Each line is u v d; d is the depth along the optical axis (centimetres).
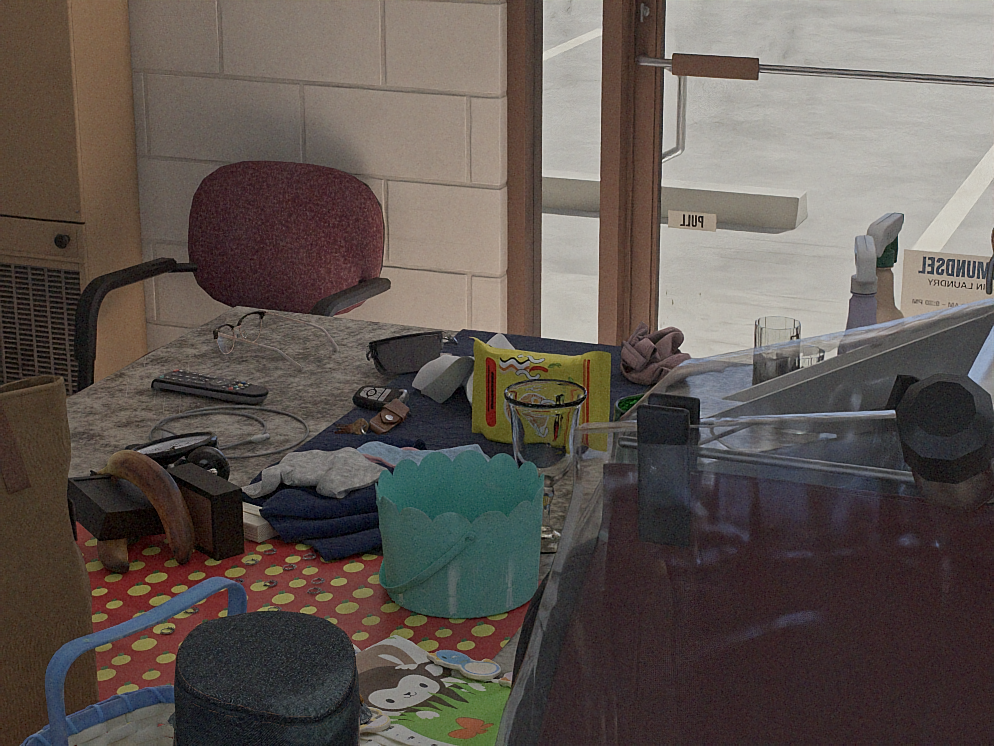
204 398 288.7
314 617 146.5
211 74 473.9
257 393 284.8
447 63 451.5
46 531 187.1
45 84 460.9
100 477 236.6
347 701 137.8
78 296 474.7
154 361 305.0
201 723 135.0
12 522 184.4
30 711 188.3
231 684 136.0
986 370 61.6
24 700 187.6
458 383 282.7
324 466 248.4
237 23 467.3
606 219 453.4
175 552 231.5
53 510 187.6
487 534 215.0
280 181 463.1
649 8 443.1
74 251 471.0
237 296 469.3
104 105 471.1
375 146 463.6
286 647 142.0
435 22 449.8
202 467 244.3
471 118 453.2
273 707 134.3
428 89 455.3
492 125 451.9
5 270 480.6
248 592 225.3
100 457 266.1
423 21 450.7
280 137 471.7
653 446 83.6
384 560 223.4
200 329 320.6
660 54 446.0
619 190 450.7
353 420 278.6
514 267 464.9
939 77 419.3
